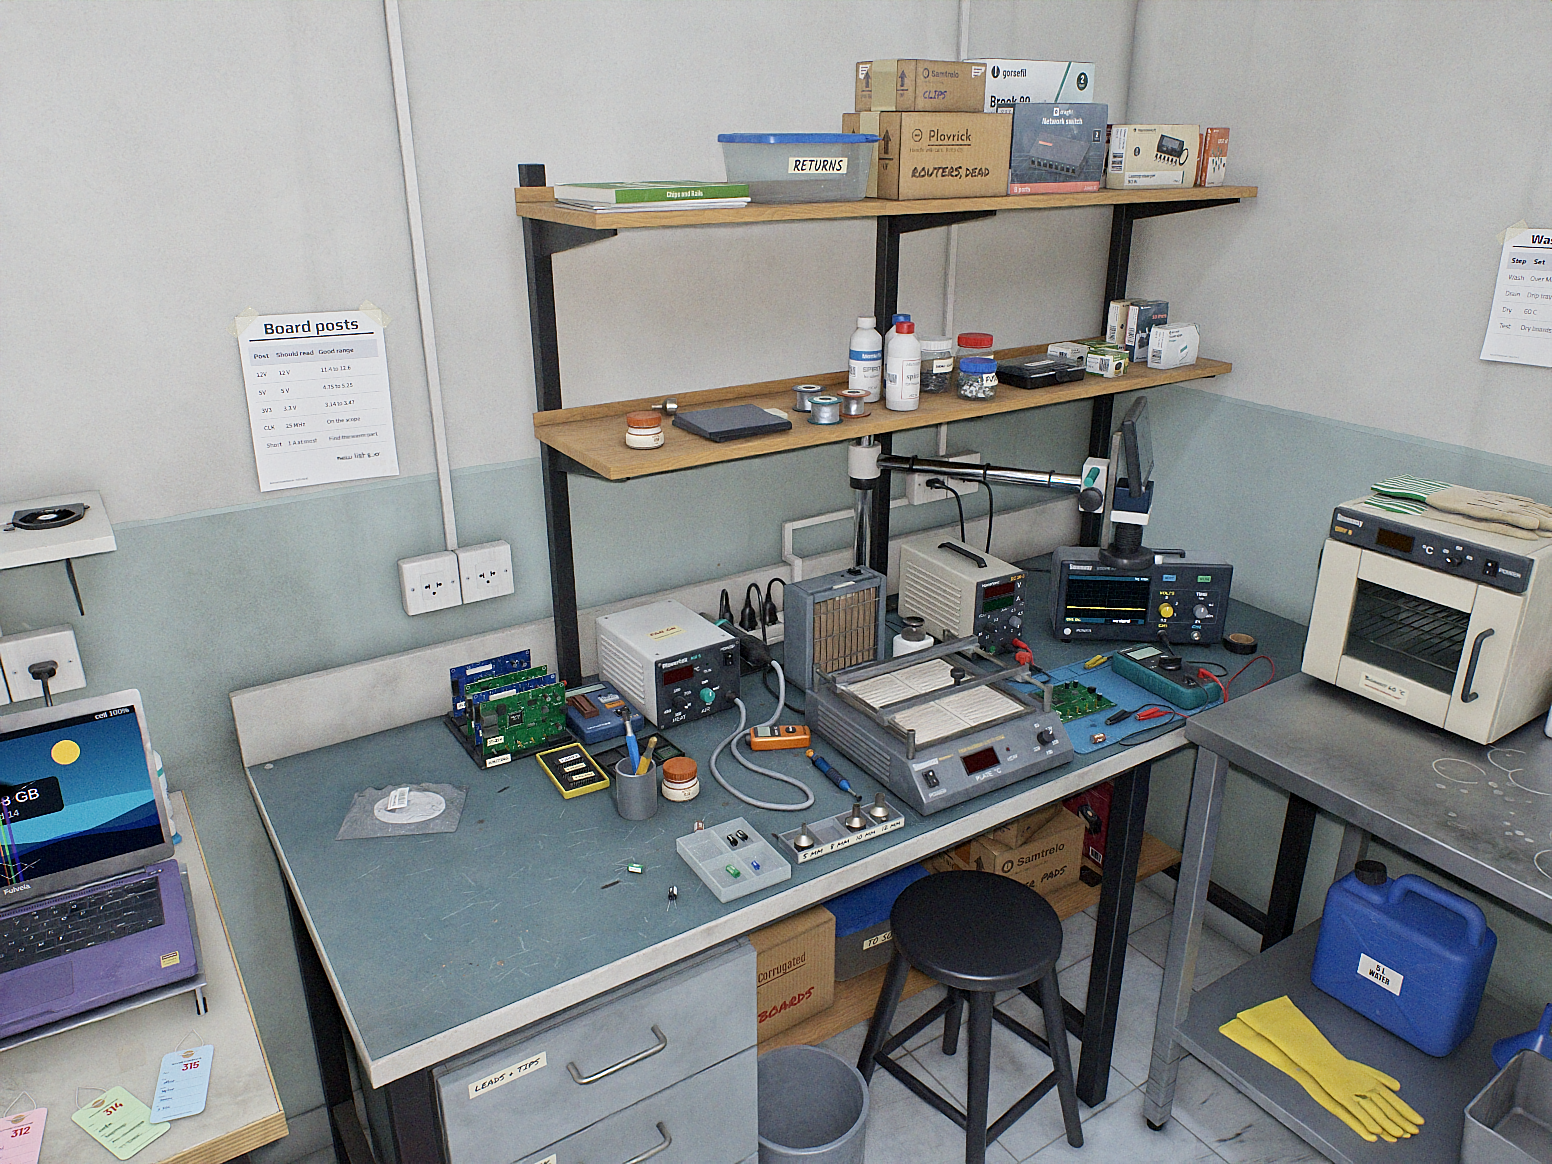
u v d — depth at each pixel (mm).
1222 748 1696
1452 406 1880
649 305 1845
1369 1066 1825
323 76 1488
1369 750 1652
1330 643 1799
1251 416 2197
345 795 1608
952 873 1952
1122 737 1759
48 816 1341
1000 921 1839
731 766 1683
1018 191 1805
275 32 1443
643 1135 1435
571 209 1467
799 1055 1847
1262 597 2259
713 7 1751
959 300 2205
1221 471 2279
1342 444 2054
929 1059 2178
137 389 1480
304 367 1579
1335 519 1750
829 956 2027
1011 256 2244
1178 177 1995
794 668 1880
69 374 1433
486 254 1675
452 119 1592
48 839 1339
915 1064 2167
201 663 1630
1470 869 1413
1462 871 1423
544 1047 1301
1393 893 1896
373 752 1718
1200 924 1866
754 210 1508
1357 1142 1707
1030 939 1796
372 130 1540
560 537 1798
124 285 1437
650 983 1387
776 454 2077
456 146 1606
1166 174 1979
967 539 2375
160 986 1212
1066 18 2138
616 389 1859
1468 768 1606
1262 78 2041
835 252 2013
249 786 1676
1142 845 2542
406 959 1293
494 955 1299
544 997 1245
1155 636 2059
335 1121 1896
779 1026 2004
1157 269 2310
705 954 1434
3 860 1317
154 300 1460
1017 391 1942
